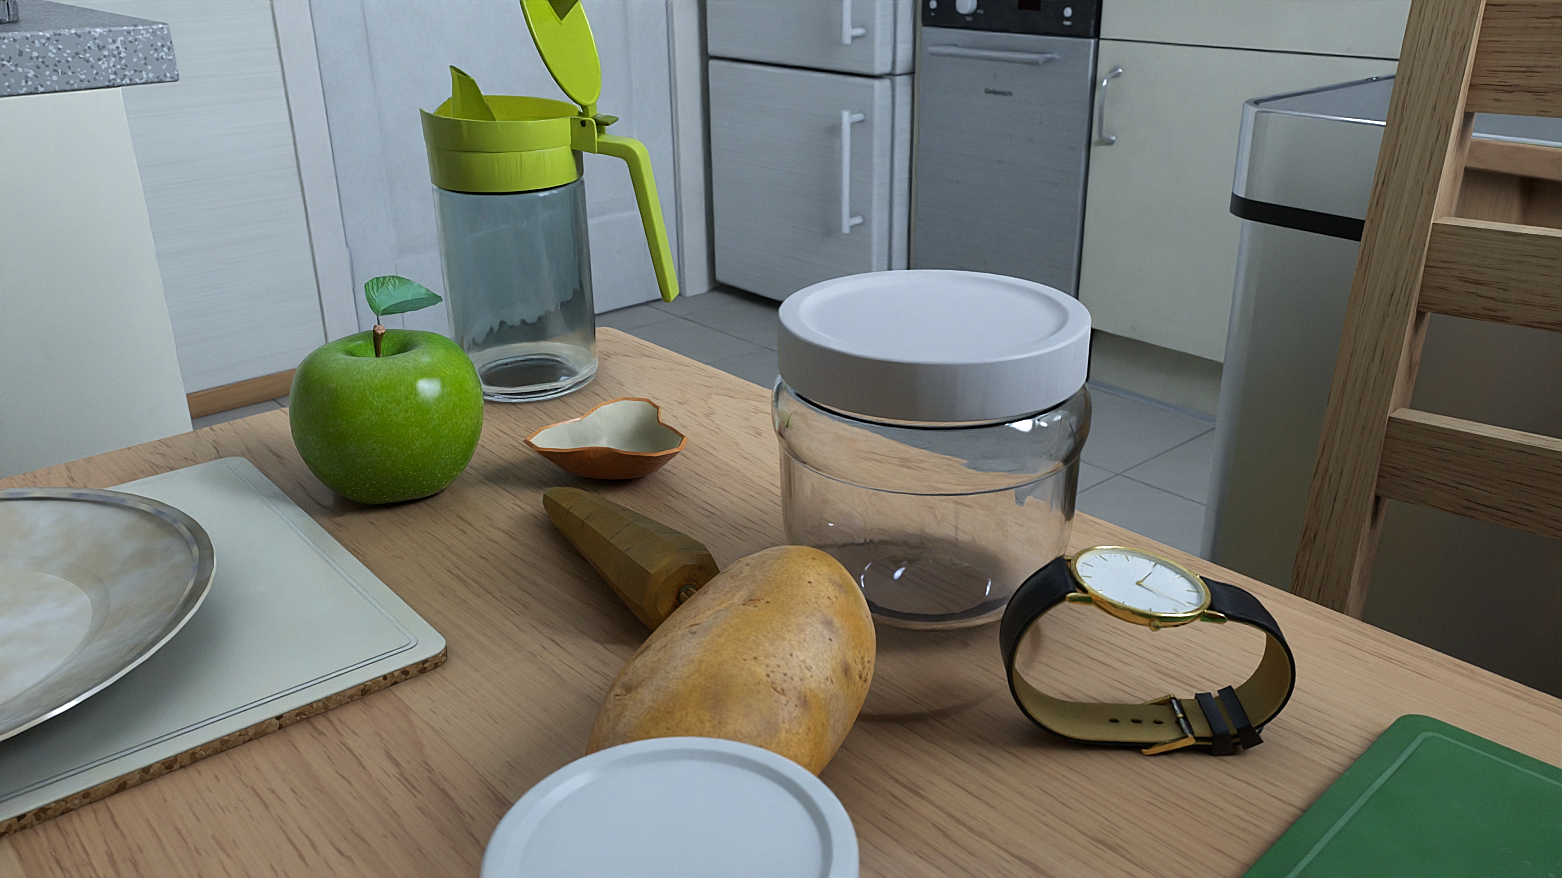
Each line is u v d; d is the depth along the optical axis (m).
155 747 0.382
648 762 0.275
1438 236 0.704
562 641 0.443
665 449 0.566
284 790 0.371
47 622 0.440
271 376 2.763
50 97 0.868
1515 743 0.383
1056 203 2.631
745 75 3.124
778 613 0.353
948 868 0.337
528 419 0.634
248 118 2.595
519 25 2.933
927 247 2.936
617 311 3.341
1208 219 2.394
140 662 0.391
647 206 0.628
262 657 0.425
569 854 0.249
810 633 0.351
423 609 0.465
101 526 0.489
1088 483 2.319
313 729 0.398
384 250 2.866
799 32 2.943
